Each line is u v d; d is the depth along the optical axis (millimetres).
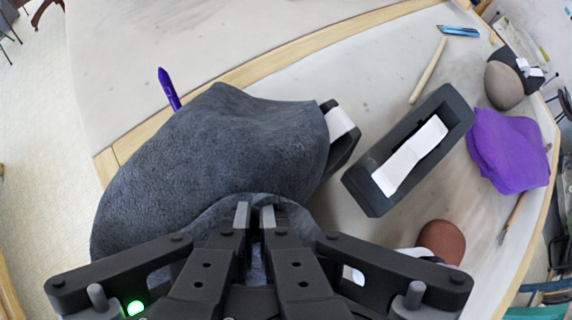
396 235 220
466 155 260
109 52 270
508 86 249
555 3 690
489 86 286
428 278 57
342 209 226
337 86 273
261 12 308
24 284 726
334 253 81
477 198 241
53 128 1060
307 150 162
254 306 54
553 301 661
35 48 1273
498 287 202
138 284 64
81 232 903
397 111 269
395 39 316
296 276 58
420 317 51
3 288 499
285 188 157
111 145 232
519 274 208
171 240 83
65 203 936
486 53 352
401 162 188
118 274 59
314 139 167
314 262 64
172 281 82
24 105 1090
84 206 948
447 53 325
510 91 251
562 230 1095
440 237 177
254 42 286
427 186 240
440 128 191
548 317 212
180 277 55
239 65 275
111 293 56
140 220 134
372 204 195
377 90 277
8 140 992
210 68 268
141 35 282
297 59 283
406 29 330
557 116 1167
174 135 156
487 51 355
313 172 167
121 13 299
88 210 944
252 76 268
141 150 150
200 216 131
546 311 232
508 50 278
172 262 76
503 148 234
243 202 131
